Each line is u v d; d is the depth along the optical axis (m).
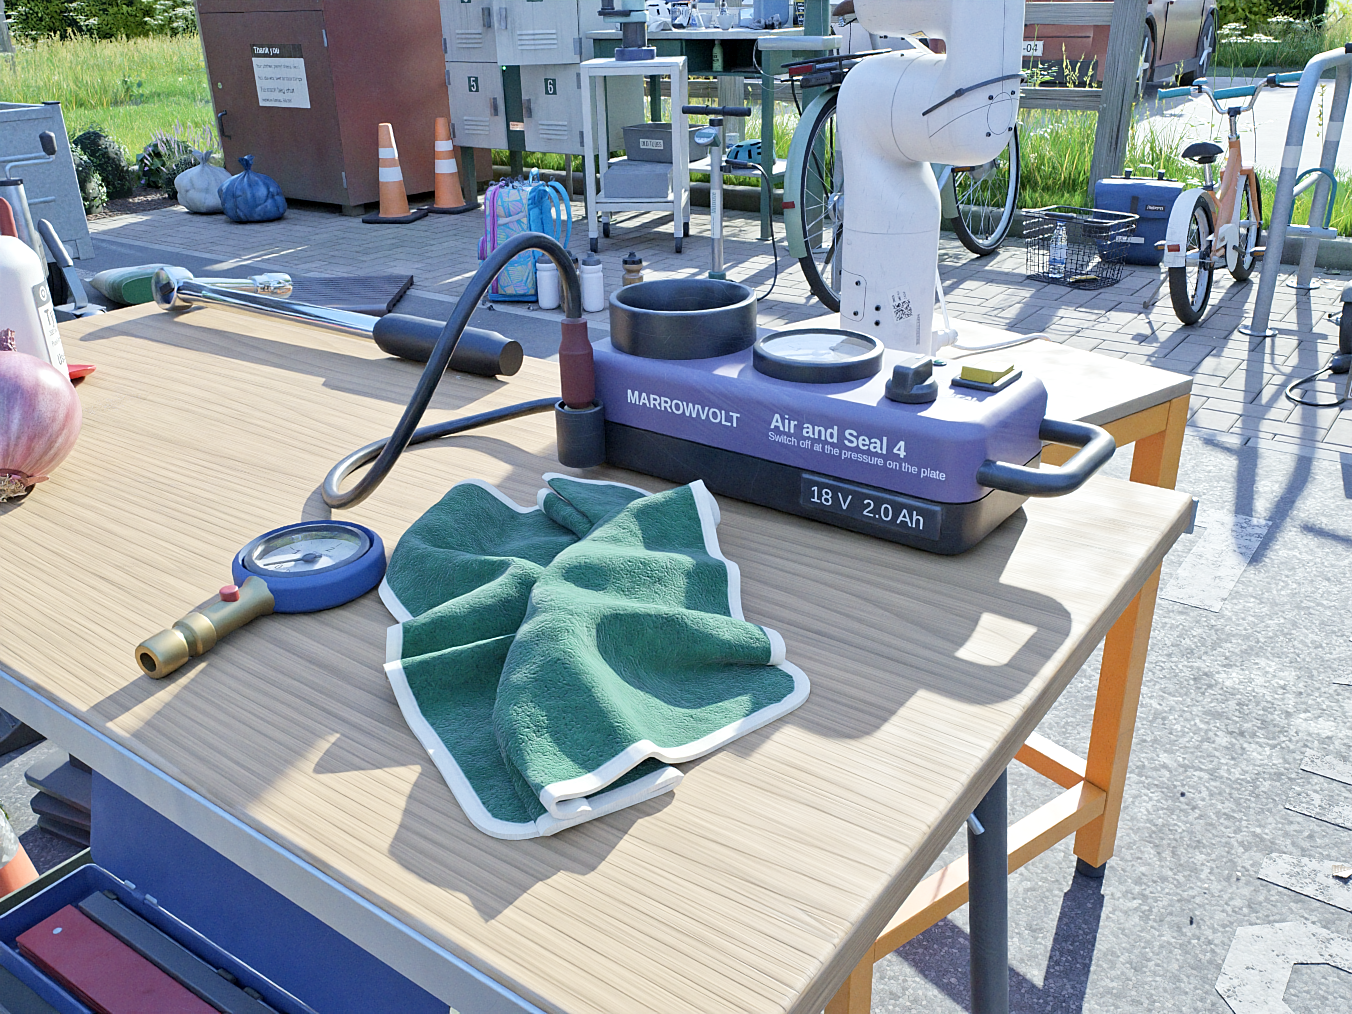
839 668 0.469
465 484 0.591
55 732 0.470
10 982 1.005
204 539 0.598
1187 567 2.166
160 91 12.958
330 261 4.934
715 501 0.580
